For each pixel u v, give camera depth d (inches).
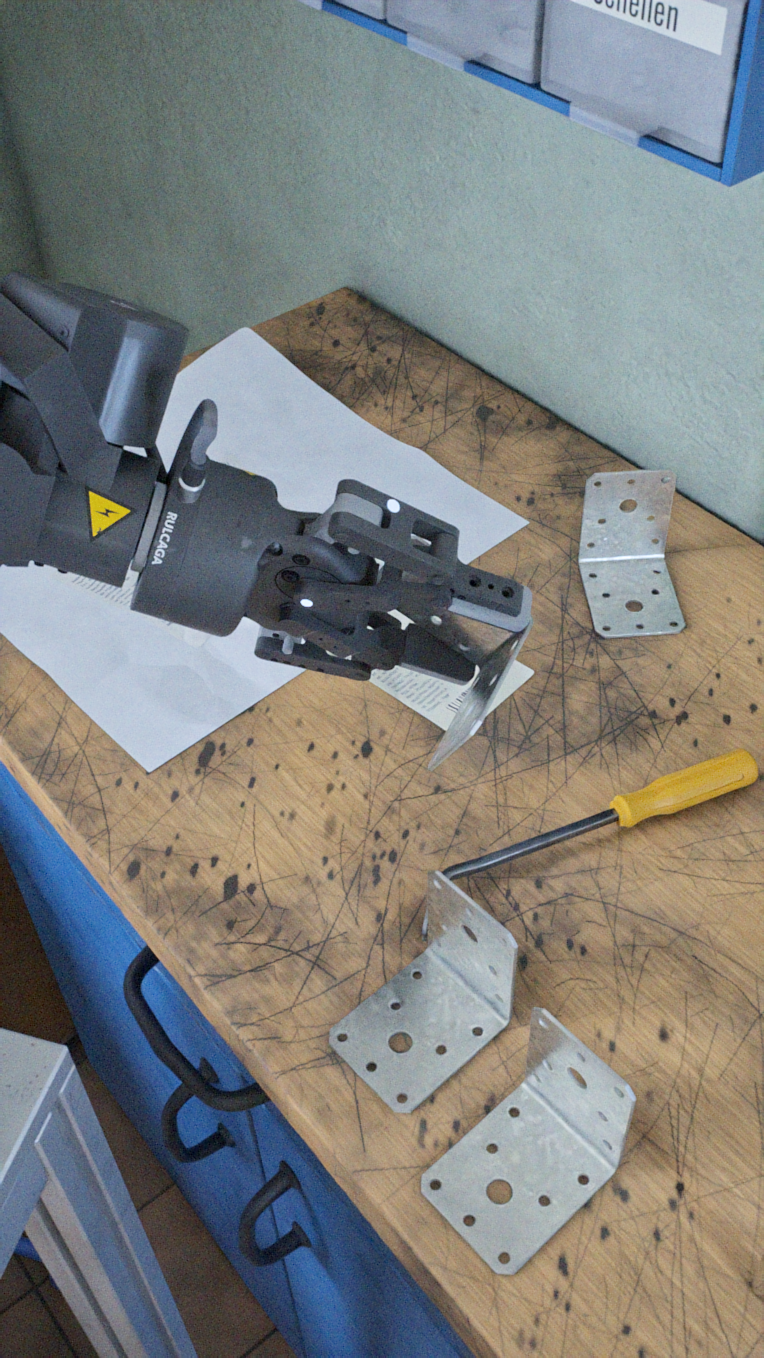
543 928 25.27
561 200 33.16
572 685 29.76
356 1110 22.79
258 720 29.29
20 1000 60.21
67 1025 60.84
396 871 26.31
